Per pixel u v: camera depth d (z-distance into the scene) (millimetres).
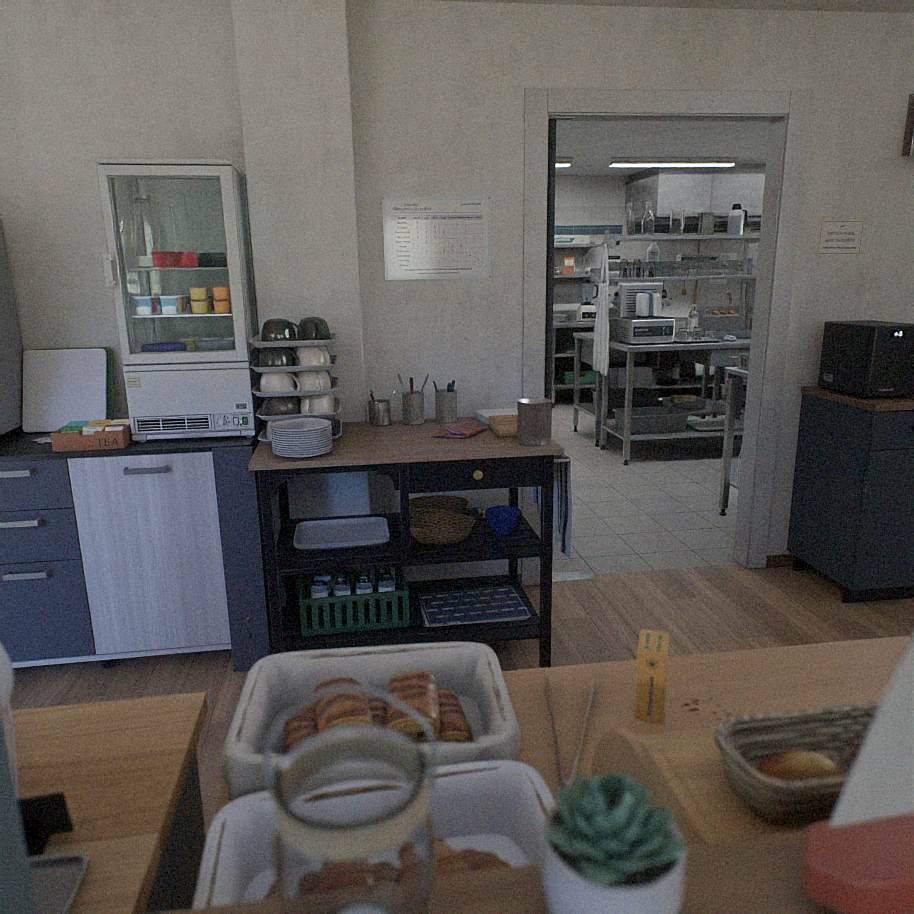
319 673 1055
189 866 955
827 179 3243
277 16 2645
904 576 3191
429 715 910
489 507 3018
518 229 3104
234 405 2668
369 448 2557
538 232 3107
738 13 3024
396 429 2861
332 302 2908
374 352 3141
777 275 3303
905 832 475
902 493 3090
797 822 583
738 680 1112
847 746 654
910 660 434
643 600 3320
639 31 2986
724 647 2900
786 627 3053
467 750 842
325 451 2478
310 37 2676
